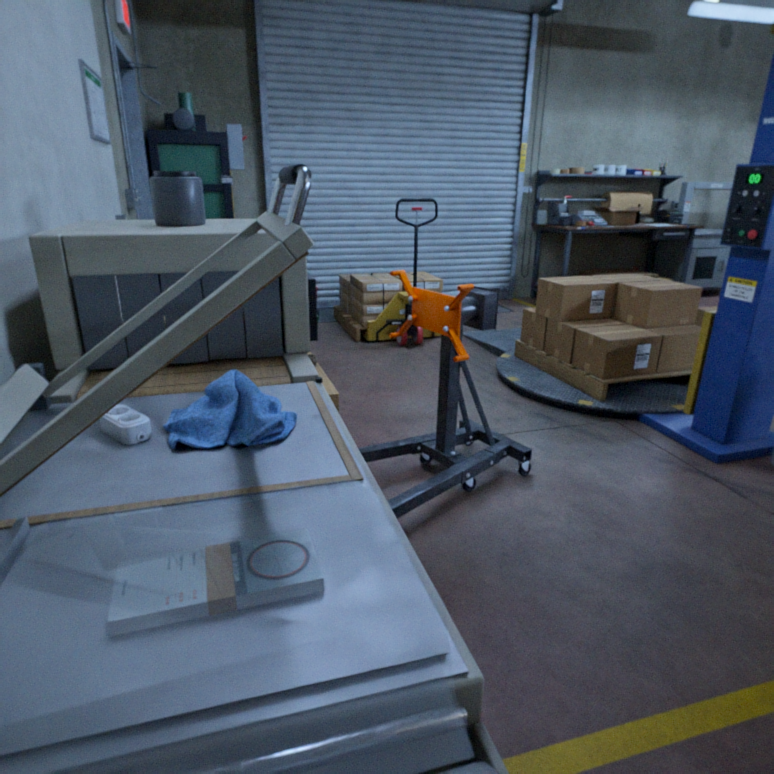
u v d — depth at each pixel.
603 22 6.115
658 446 2.995
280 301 1.532
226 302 0.741
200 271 1.167
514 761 1.347
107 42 3.220
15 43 1.605
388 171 5.956
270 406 1.095
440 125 5.945
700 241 6.739
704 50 6.552
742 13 5.215
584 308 3.758
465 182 6.239
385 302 4.867
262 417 1.037
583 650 1.671
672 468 2.759
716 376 2.885
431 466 2.757
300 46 5.345
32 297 1.551
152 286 1.368
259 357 1.542
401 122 5.828
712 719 1.458
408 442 2.673
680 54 6.486
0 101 1.445
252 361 1.507
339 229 6.018
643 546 2.158
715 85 6.743
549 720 1.451
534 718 1.456
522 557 2.087
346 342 4.912
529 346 4.084
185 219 1.540
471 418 3.330
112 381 0.734
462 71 5.822
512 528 2.264
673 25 6.346
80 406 0.734
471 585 1.939
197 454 0.987
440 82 5.813
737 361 2.758
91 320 1.356
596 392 3.426
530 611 1.823
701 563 2.063
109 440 1.038
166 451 0.997
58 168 1.937
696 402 3.025
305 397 1.256
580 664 1.622
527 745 1.386
